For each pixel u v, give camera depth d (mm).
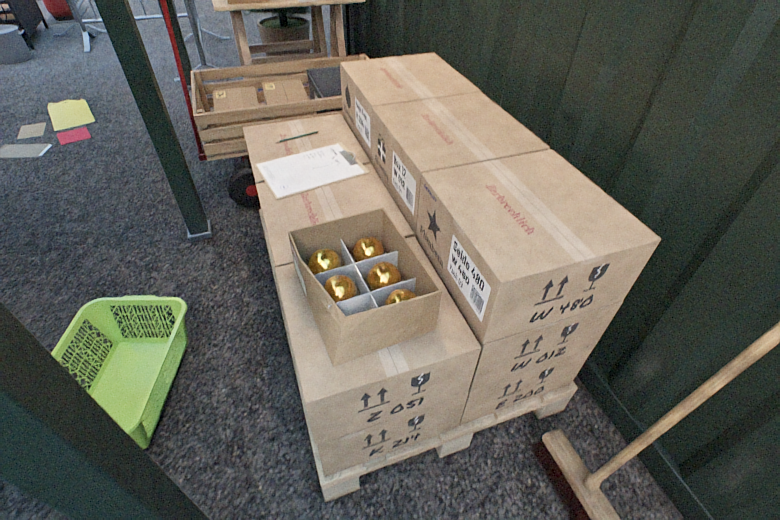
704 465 1063
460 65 1791
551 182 1017
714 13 813
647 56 986
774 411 878
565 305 925
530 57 1334
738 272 879
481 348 927
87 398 523
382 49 2599
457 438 1201
